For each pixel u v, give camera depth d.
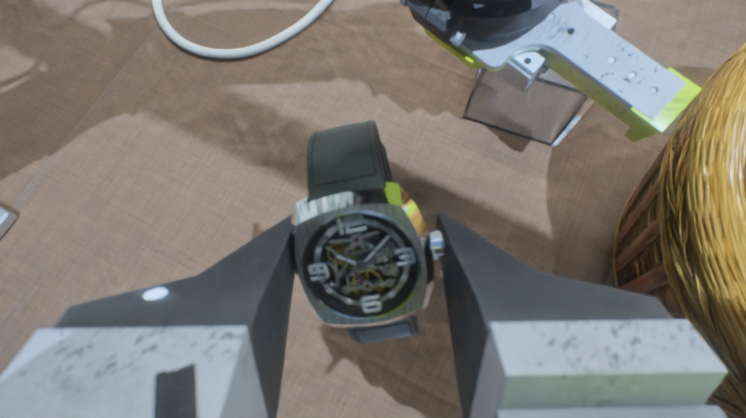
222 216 0.339
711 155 0.185
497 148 0.354
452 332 0.116
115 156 0.357
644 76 0.172
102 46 0.391
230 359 0.073
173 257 0.329
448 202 0.340
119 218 0.340
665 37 0.386
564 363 0.073
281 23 0.397
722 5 0.396
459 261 0.106
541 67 0.203
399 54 0.384
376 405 0.295
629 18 0.393
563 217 0.335
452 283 0.115
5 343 0.311
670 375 0.072
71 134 0.364
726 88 0.196
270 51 0.387
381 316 0.124
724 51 0.380
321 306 0.124
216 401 0.067
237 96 0.373
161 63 0.385
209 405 0.066
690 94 0.168
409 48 0.386
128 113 0.369
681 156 0.201
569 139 0.356
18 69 0.385
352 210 0.115
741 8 0.395
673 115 0.169
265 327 0.093
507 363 0.073
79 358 0.073
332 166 0.121
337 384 0.299
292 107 0.369
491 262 0.105
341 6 0.402
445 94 0.371
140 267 0.327
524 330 0.079
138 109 0.370
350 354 0.305
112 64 0.385
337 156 0.122
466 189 0.343
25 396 0.067
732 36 0.385
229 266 0.103
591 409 0.077
